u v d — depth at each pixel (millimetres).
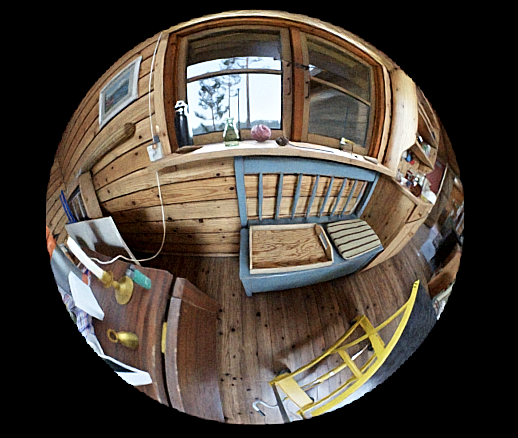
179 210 718
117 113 208
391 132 336
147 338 94
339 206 778
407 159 362
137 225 776
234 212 761
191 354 144
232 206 730
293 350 466
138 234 853
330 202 750
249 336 570
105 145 252
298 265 528
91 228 256
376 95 231
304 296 777
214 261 1034
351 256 499
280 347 496
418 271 533
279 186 611
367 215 750
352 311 594
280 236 667
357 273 843
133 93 172
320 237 630
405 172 506
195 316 240
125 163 436
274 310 716
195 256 1065
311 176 628
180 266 969
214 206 720
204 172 574
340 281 822
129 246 993
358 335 413
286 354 449
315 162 521
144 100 244
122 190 545
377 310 507
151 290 179
